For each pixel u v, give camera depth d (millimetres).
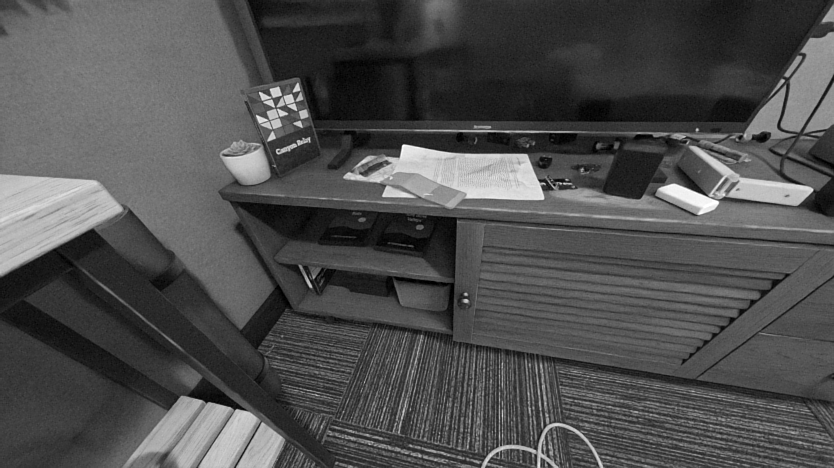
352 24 517
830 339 487
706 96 478
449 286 761
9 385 428
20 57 409
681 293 499
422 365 839
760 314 483
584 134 757
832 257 393
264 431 509
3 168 404
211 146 706
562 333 636
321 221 846
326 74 583
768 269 425
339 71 574
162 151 600
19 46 407
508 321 656
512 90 532
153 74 571
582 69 490
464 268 560
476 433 695
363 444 690
